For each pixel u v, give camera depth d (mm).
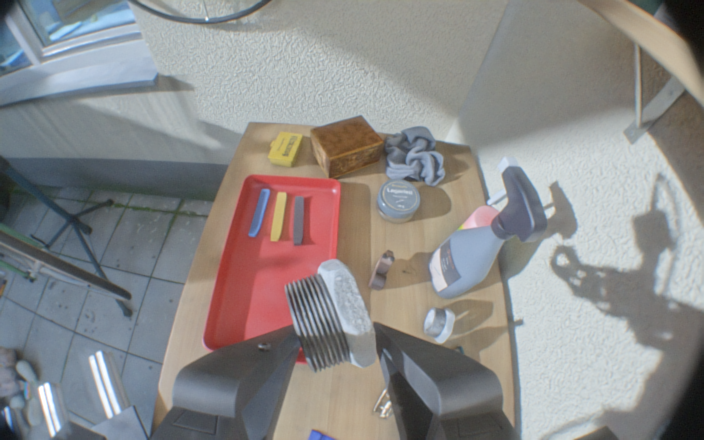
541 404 300
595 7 115
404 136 595
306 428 317
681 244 149
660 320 160
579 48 283
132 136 969
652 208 188
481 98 620
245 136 607
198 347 365
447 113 779
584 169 296
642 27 84
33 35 577
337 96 773
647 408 142
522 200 236
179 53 648
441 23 540
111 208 1353
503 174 263
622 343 200
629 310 202
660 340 154
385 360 108
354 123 548
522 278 419
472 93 673
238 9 544
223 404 55
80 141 995
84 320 1003
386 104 781
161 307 1093
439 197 540
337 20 566
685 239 145
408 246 477
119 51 706
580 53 282
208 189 1303
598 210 269
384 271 412
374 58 650
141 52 722
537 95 398
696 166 134
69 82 707
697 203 134
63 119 859
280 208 495
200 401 55
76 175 1273
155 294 1122
